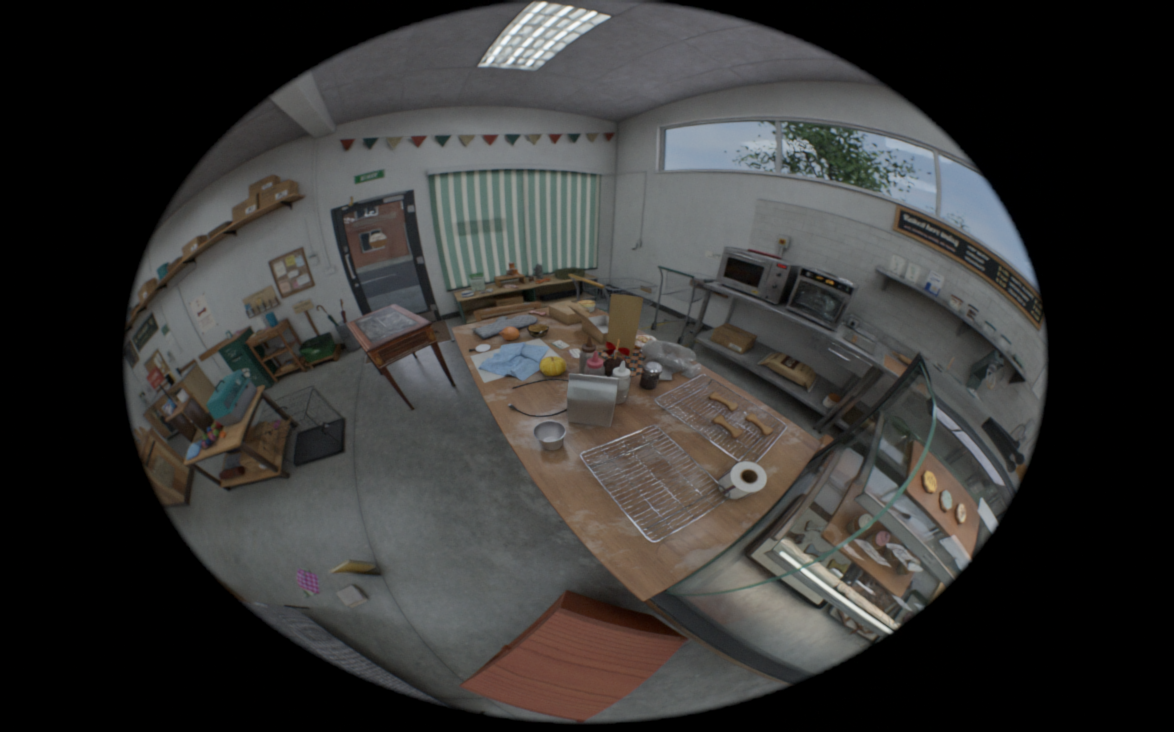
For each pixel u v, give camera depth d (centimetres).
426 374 215.2
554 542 97.9
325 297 203.4
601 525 43.0
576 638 25.7
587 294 381.6
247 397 82.6
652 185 251.1
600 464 57.4
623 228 335.3
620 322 89.8
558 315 123.5
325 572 41.5
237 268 93.5
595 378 59.4
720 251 234.2
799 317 149.4
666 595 29.7
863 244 107.4
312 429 137.0
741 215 189.9
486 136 167.7
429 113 109.5
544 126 185.6
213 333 96.1
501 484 128.2
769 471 51.7
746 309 241.7
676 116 149.2
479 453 146.6
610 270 407.1
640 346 100.7
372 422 158.3
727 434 64.4
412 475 124.9
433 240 242.0
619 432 66.3
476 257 284.0
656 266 322.5
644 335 107.0
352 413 163.2
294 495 81.4
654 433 62.7
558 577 78.9
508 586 71.3
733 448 59.8
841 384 172.2
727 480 46.8
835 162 190.3
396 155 138.5
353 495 100.8
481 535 97.4
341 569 43.2
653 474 54.5
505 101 128.0
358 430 148.9
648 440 60.7
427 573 69.0
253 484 67.4
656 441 60.4
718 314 275.9
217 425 50.5
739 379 216.6
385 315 172.0
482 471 134.9
